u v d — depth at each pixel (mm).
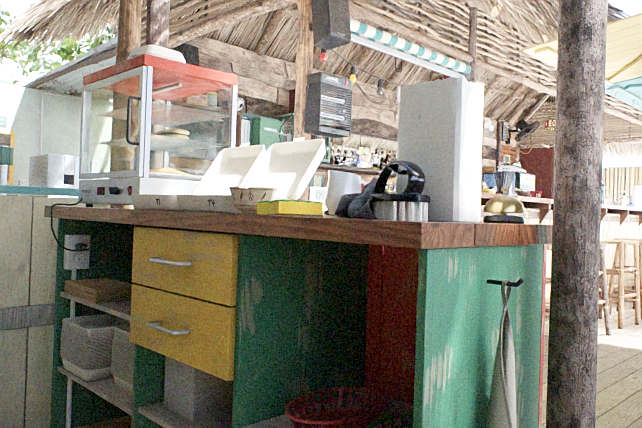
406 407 1362
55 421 1953
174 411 1499
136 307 1490
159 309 1403
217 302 1225
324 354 1381
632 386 3301
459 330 933
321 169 6323
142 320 1464
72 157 2449
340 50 6411
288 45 5949
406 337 1401
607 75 3321
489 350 1006
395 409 1346
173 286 1358
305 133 3229
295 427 1166
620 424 2676
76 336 1828
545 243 1131
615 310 6123
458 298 929
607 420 2724
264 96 5724
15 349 2081
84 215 1702
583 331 1041
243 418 1208
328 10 3041
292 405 1308
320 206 1200
